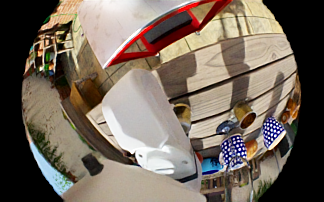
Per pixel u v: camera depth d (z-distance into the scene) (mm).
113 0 101
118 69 974
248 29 371
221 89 145
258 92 117
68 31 686
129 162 2519
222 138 209
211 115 179
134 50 817
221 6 118
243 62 105
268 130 105
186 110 167
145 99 56
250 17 257
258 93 118
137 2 109
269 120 115
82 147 1388
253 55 88
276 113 107
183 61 138
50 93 881
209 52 119
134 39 184
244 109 116
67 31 678
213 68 131
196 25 428
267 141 96
